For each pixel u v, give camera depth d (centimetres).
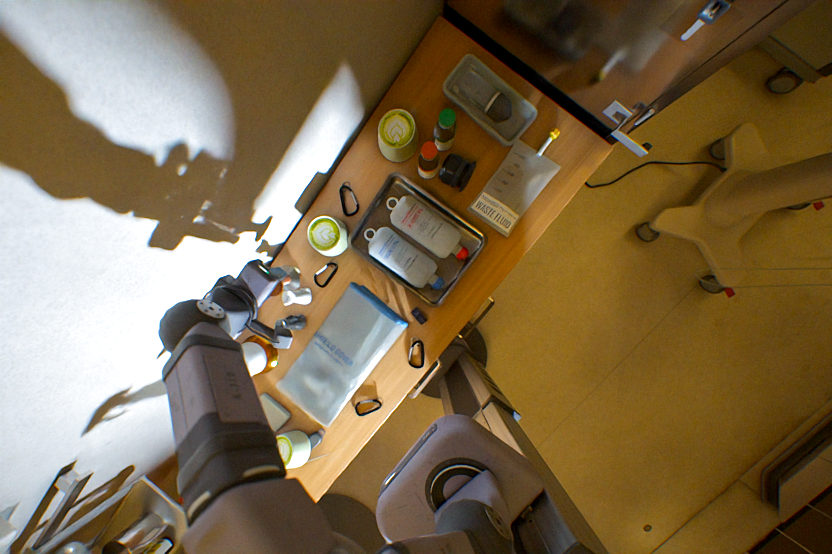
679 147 143.5
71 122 28.0
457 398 116.8
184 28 30.5
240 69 38.3
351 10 47.2
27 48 23.0
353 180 75.3
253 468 22.4
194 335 29.5
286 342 43.3
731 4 38.2
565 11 51.8
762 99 137.4
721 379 153.8
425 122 71.8
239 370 29.9
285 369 83.7
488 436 54.3
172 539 90.1
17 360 38.9
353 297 79.0
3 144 25.3
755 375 151.8
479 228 73.3
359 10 48.6
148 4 27.1
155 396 76.0
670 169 145.0
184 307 32.3
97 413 60.5
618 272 153.2
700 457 159.6
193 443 23.8
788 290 145.5
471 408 99.7
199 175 43.6
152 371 67.3
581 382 161.9
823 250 141.9
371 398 81.8
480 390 102.9
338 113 62.2
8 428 44.7
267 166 54.6
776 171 110.9
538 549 46.5
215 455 22.0
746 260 146.0
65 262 35.8
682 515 164.4
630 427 161.8
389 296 77.9
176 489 164.8
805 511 131.3
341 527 163.9
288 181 63.2
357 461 182.7
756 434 155.1
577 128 68.3
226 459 22.0
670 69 48.8
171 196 42.0
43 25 22.9
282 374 84.0
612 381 160.0
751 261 145.8
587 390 162.1
